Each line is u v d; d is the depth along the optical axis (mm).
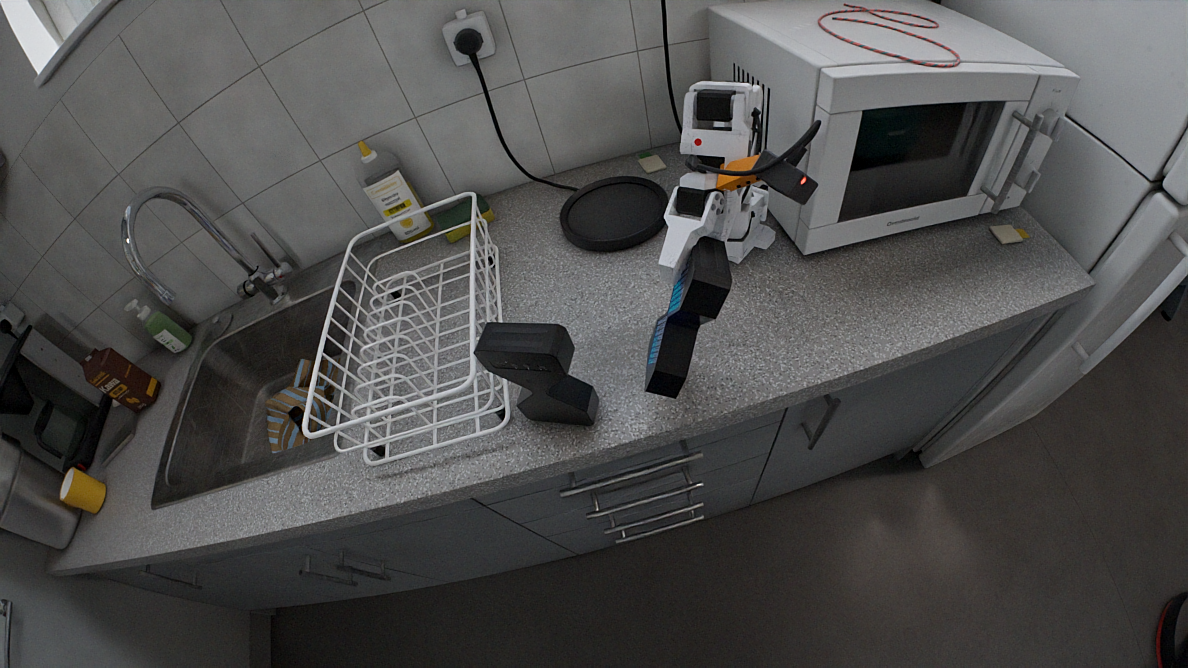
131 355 747
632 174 750
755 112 387
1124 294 491
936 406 864
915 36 413
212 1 335
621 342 543
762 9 509
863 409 718
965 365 697
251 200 618
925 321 494
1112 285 472
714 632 1080
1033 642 863
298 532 477
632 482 705
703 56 656
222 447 694
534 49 586
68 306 553
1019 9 430
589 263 632
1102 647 776
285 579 805
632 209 665
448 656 1117
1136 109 326
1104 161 416
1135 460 1044
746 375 491
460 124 656
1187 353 1183
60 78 254
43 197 363
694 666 1037
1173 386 1132
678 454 650
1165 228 351
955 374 721
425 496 464
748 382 486
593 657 1083
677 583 1171
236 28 386
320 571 787
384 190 641
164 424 611
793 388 473
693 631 1090
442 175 725
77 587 534
